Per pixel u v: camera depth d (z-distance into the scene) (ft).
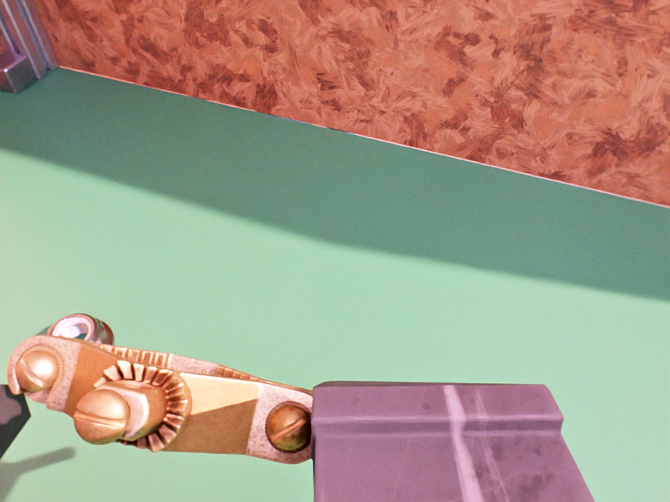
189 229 1.355
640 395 1.051
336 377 1.081
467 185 1.457
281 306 1.197
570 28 1.188
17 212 1.399
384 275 1.253
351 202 1.416
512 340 1.136
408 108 1.483
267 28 1.471
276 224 1.365
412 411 0.181
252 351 1.122
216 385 0.410
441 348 1.124
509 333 1.147
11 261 1.289
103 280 1.249
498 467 0.169
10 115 1.687
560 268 1.264
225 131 1.624
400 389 0.191
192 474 0.957
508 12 1.213
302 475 0.955
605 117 1.297
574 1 1.148
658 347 1.122
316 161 1.528
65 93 1.766
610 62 1.207
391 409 0.182
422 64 1.377
